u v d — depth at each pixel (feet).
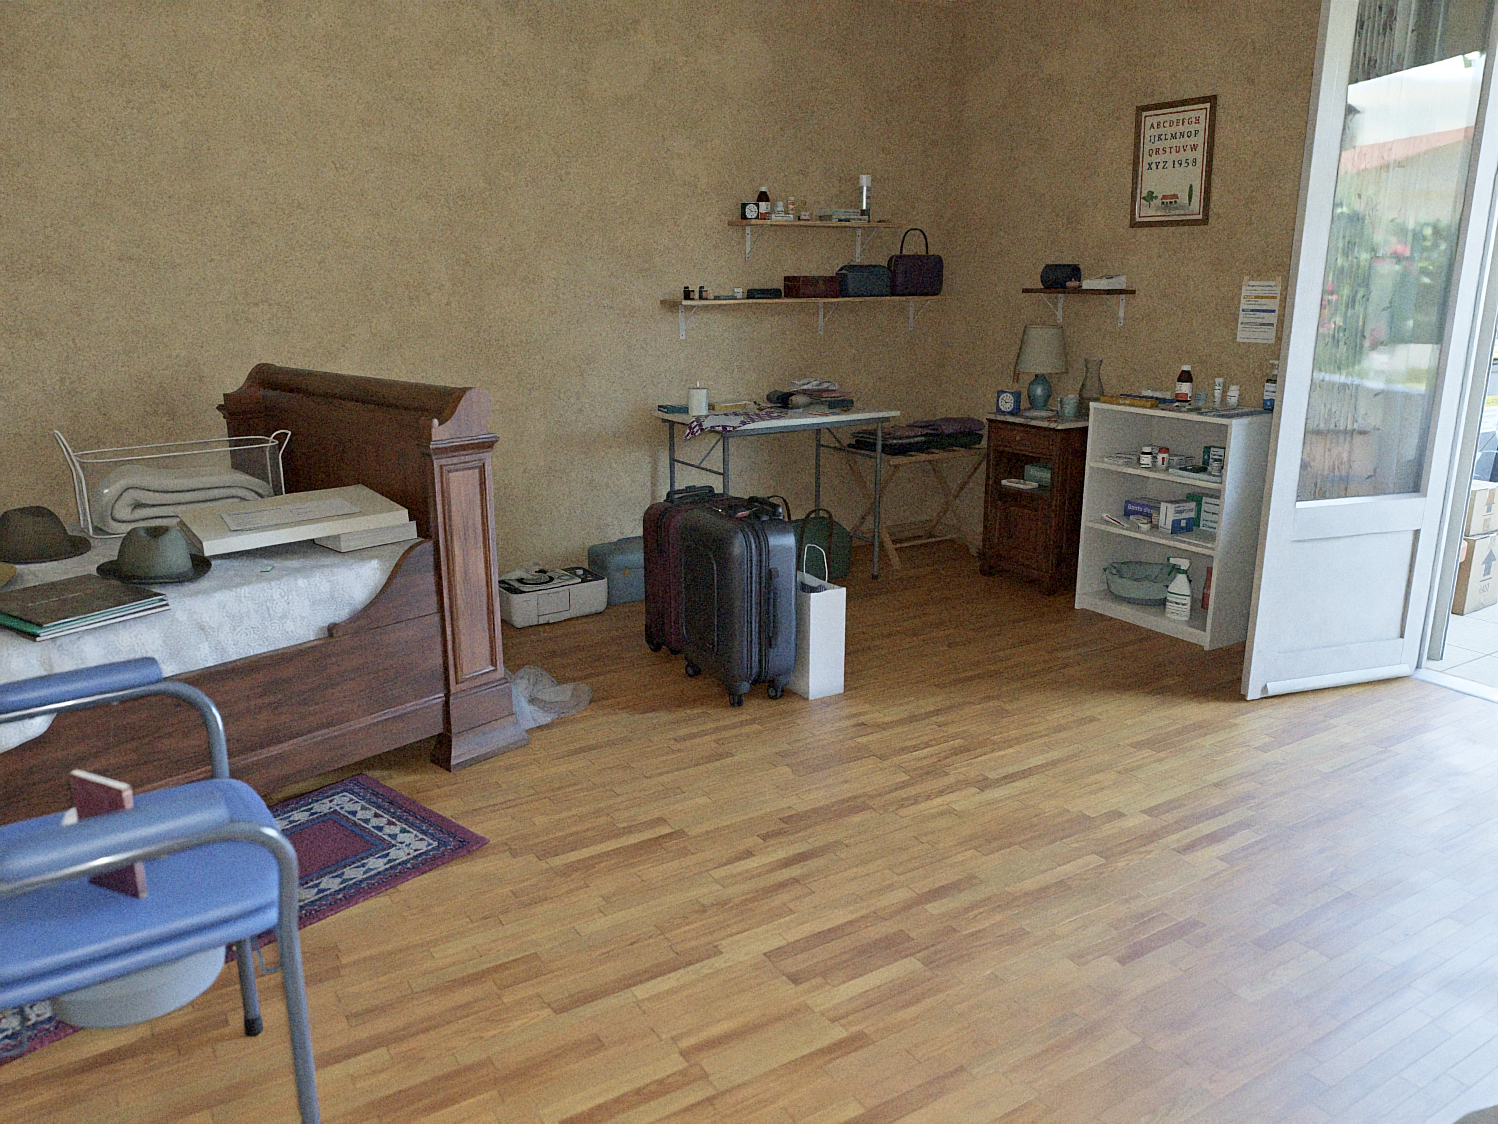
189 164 11.634
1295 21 12.112
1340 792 9.281
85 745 7.567
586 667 12.208
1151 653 12.629
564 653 12.653
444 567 9.402
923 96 16.389
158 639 7.901
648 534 12.276
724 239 15.150
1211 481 12.477
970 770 9.695
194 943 4.636
